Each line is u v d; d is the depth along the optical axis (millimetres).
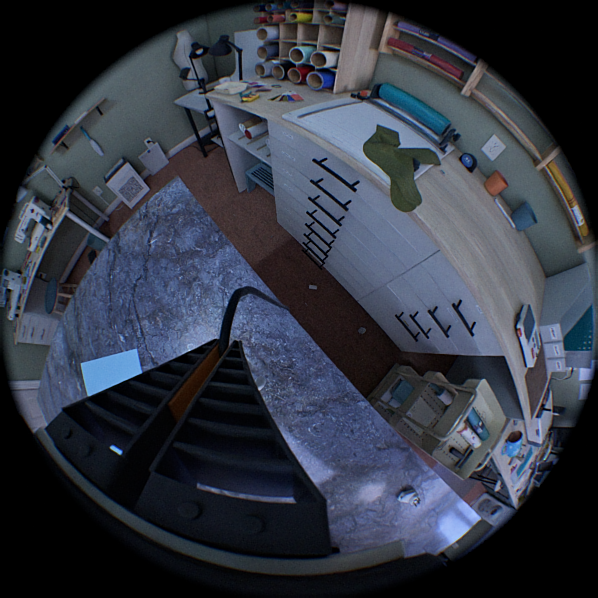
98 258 365
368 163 415
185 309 354
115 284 355
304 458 312
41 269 778
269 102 488
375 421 330
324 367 347
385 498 289
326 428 326
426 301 650
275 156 700
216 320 353
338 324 1260
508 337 367
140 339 338
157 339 340
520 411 416
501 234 431
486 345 471
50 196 523
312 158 566
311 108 462
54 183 490
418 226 458
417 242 504
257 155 828
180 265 369
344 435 324
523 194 359
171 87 760
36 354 632
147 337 340
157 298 355
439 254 460
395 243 589
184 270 367
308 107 463
